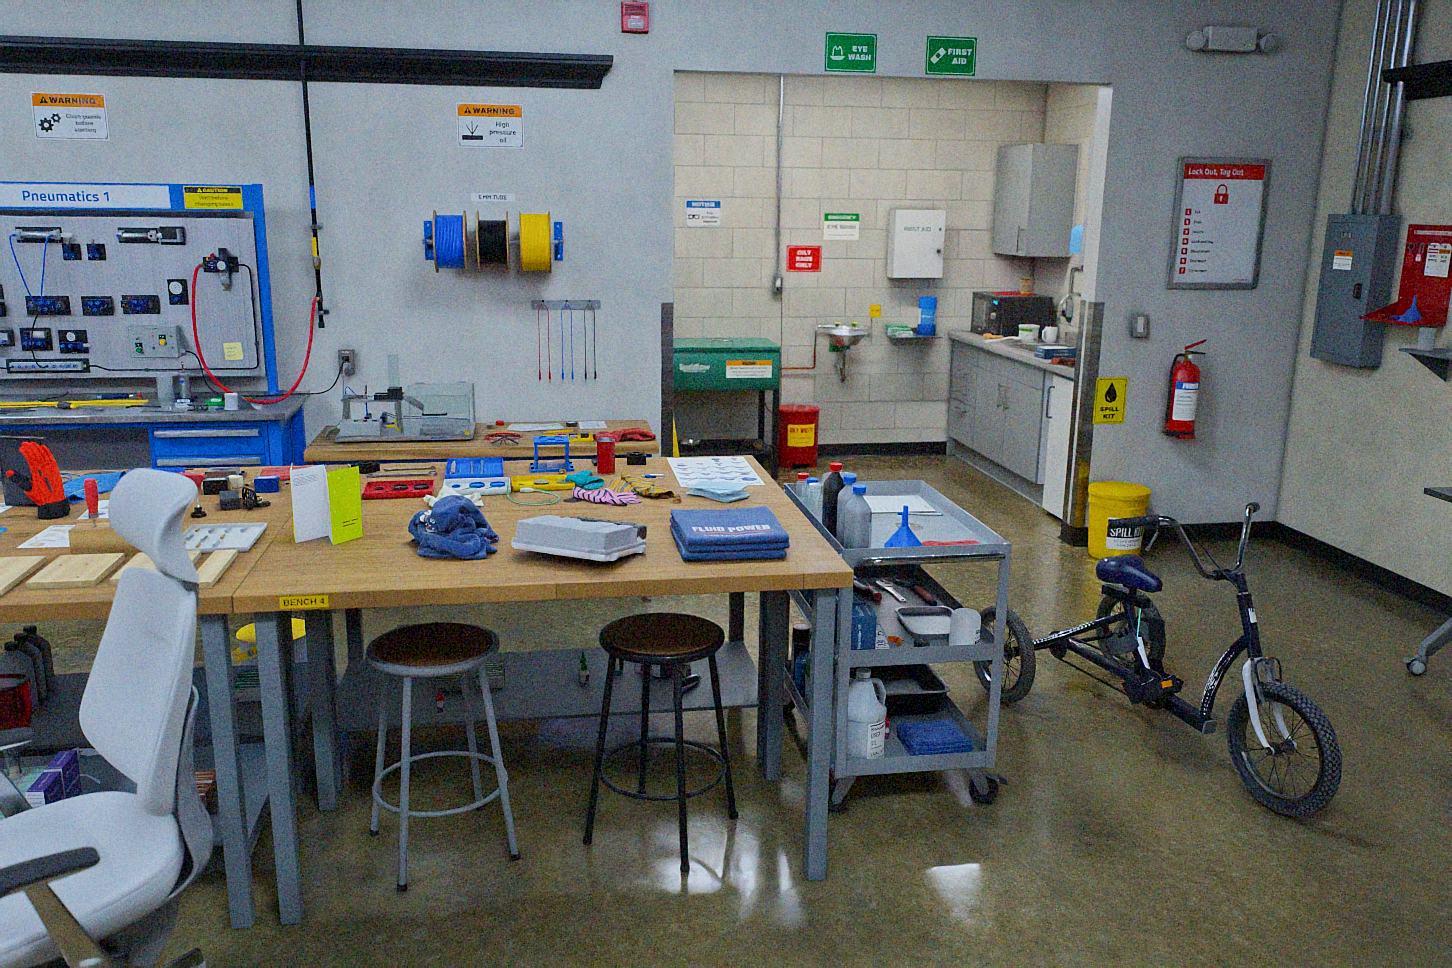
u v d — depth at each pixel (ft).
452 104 17.574
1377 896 10.426
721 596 18.085
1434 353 16.750
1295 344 20.782
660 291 18.741
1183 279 20.121
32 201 16.497
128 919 7.163
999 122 26.738
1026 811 11.807
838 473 11.835
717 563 9.930
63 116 16.763
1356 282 18.705
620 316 18.732
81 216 17.116
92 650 15.641
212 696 9.262
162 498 7.468
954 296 27.545
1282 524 21.347
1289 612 17.696
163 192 16.743
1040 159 25.125
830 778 12.430
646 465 13.542
